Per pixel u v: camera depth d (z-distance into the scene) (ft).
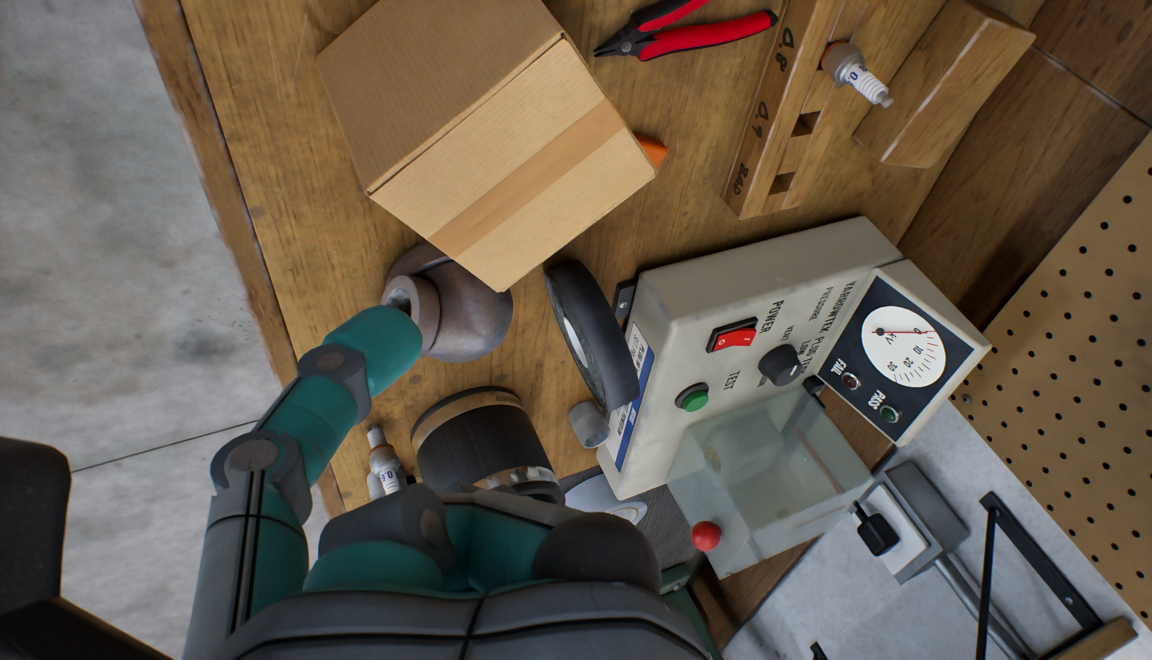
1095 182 1.833
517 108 0.962
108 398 5.369
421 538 0.374
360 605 0.293
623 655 0.287
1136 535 1.895
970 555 2.682
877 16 1.477
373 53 1.063
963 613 2.791
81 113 3.832
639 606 0.304
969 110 1.833
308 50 1.129
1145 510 1.856
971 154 2.135
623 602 0.303
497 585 0.380
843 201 2.132
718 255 1.968
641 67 1.437
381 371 0.611
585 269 1.637
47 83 3.659
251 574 0.422
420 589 0.321
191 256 4.772
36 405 5.131
